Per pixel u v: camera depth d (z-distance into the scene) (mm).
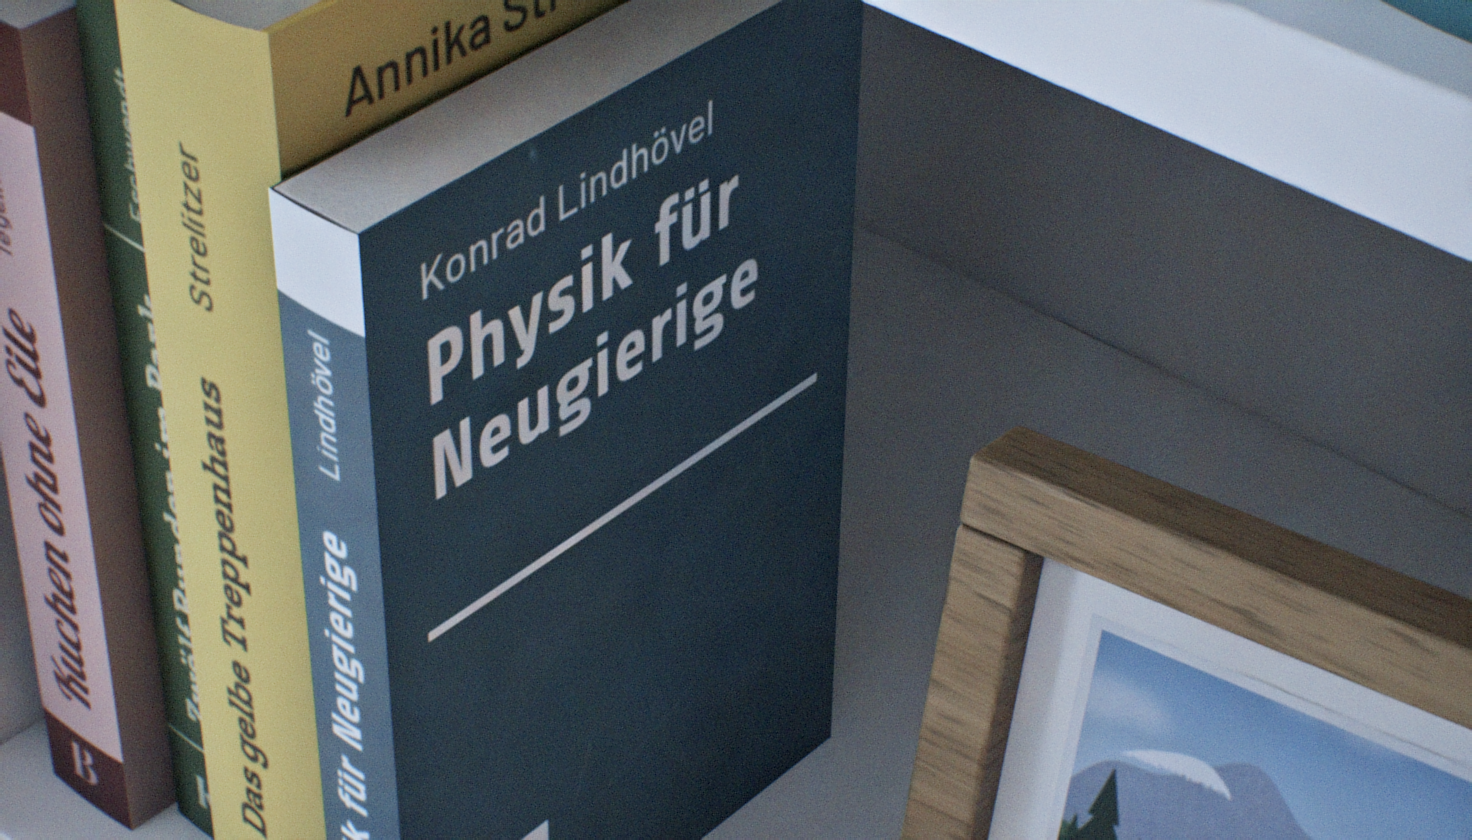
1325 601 499
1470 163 307
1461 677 490
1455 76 308
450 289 496
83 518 587
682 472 573
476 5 508
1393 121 311
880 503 729
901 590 703
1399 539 720
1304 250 726
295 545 535
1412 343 717
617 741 594
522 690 561
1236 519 519
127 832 635
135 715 621
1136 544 515
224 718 578
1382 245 710
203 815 632
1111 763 543
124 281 557
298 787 572
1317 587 501
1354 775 516
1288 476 740
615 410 547
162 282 524
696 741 618
